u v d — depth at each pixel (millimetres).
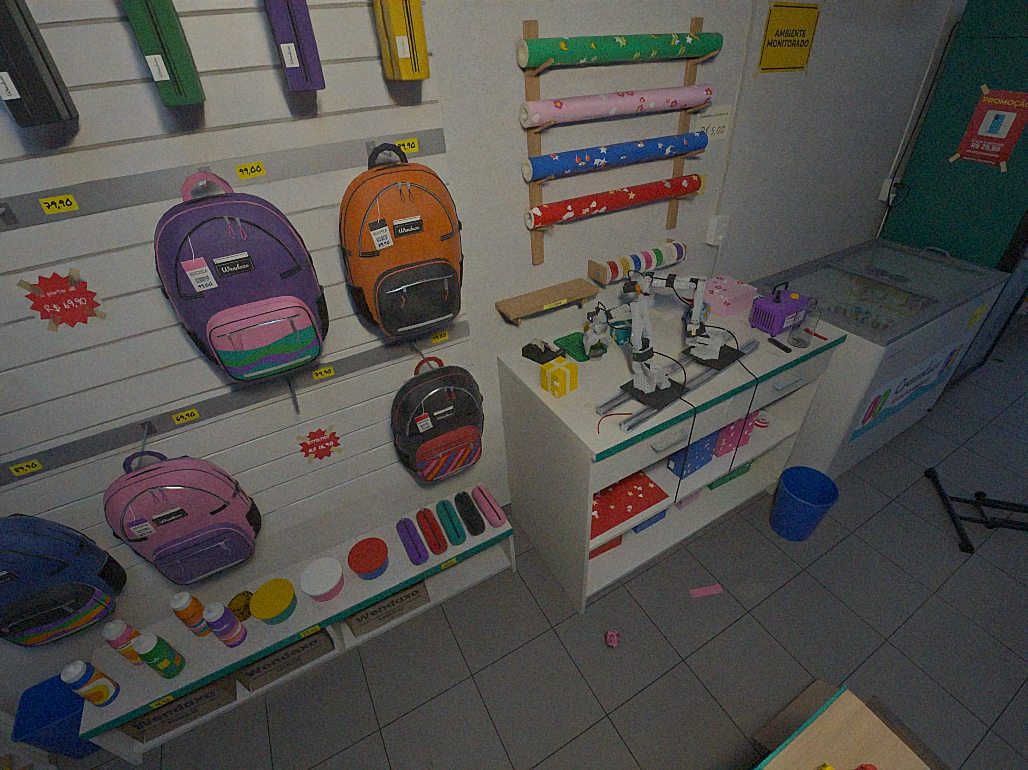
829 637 1627
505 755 1408
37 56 648
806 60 1666
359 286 1104
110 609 1173
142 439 1178
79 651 1421
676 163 1596
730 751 1377
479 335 1576
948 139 2102
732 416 1541
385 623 1719
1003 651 1532
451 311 1210
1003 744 1319
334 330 1294
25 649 1325
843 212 2296
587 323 1641
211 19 854
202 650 1426
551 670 1605
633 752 1394
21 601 1029
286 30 766
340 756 1424
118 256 968
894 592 1741
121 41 808
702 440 1669
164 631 1481
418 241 1075
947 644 1570
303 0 757
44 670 1391
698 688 1527
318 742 1458
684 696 1511
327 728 1490
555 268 1590
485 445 1865
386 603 1784
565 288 1595
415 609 1758
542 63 1157
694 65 1429
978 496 2011
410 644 1705
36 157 833
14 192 835
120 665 1394
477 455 1542
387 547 1711
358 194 973
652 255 1664
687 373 1486
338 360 1341
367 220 993
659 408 1290
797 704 1339
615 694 1530
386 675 1619
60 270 929
